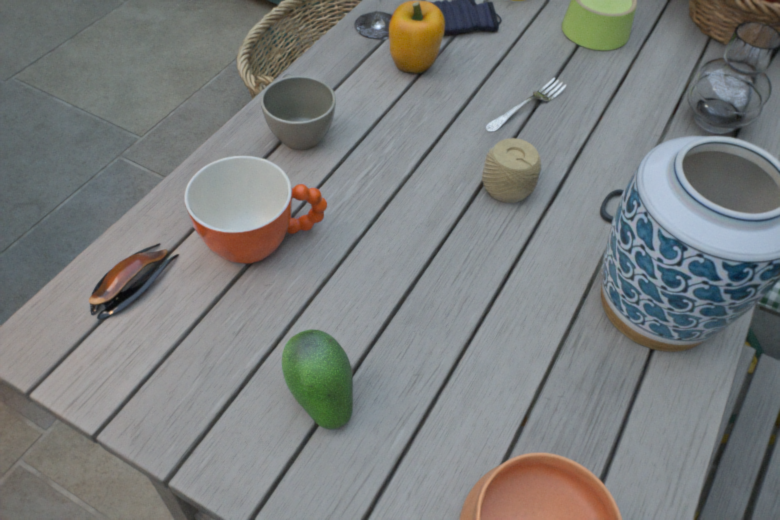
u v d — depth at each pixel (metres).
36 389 0.687
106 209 1.820
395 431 0.675
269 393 0.694
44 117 2.027
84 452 1.414
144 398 0.685
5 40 2.246
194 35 2.305
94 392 0.687
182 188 0.862
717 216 0.597
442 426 0.680
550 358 0.733
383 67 1.029
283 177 0.767
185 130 2.018
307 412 0.656
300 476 0.644
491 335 0.747
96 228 1.779
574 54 1.069
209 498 0.628
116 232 0.814
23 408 1.468
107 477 1.385
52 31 2.286
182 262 0.791
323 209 0.792
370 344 0.738
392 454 0.660
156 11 2.381
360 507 0.628
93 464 1.400
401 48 0.972
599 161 0.923
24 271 1.686
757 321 1.684
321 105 0.919
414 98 0.987
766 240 0.596
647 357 0.741
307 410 0.653
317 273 0.789
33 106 2.055
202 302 0.758
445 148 0.926
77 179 1.880
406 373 0.715
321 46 1.054
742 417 1.010
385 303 0.767
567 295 0.785
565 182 0.897
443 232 0.835
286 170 0.888
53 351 0.714
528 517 0.619
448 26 1.070
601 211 0.857
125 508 1.349
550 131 0.956
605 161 0.923
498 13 1.129
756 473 0.958
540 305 0.774
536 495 0.631
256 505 0.626
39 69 2.163
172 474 0.647
